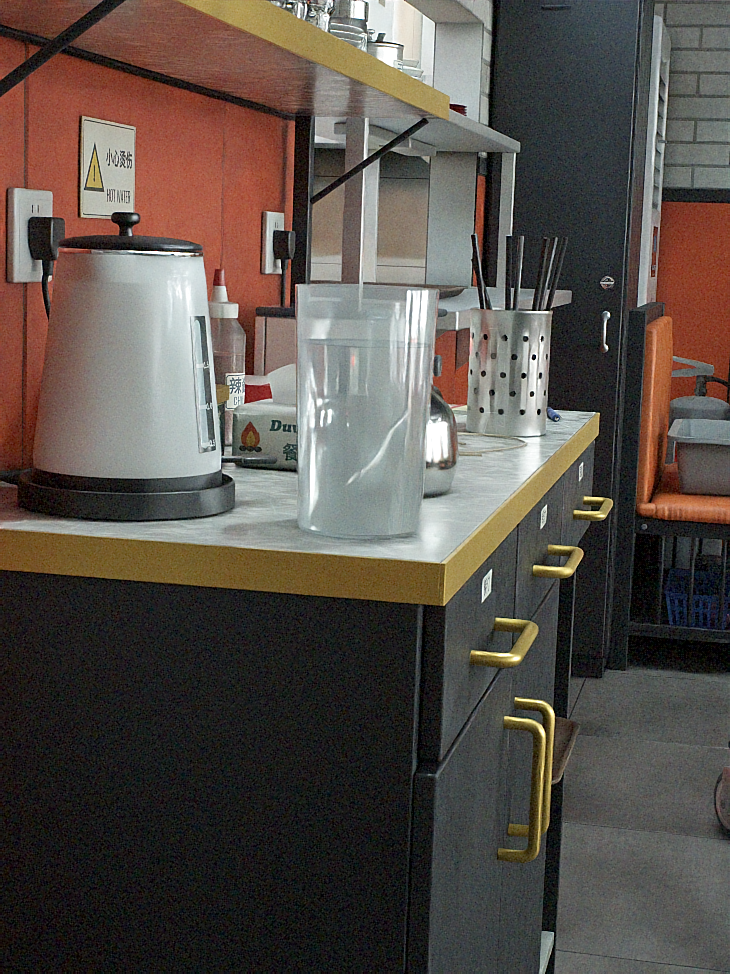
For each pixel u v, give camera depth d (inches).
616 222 162.24
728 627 175.99
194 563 49.52
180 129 78.16
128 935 52.02
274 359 82.96
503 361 79.87
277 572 48.98
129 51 64.75
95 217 68.50
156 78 74.97
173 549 49.61
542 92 162.25
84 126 66.75
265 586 49.11
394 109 88.06
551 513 74.34
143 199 74.08
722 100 218.68
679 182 221.19
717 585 187.91
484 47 159.37
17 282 61.31
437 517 55.73
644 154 175.18
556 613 79.23
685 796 133.96
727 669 175.64
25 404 63.47
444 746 50.13
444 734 49.99
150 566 49.84
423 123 93.35
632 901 111.89
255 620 49.78
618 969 101.19
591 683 167.99
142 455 53.04
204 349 54.54
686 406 213.10
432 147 151.03
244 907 51.03
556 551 73.80
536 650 72.12
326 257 233.05
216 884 51.14
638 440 170.11
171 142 77.09
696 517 169.87
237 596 49.81
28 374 63.48
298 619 49.47
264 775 50.34
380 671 49.11
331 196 231.81
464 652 52.70
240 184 87.70
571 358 164.86
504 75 162.85
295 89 78.48
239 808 50.65
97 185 68.45
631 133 160.91
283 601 49.51
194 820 51.03
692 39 218.55
